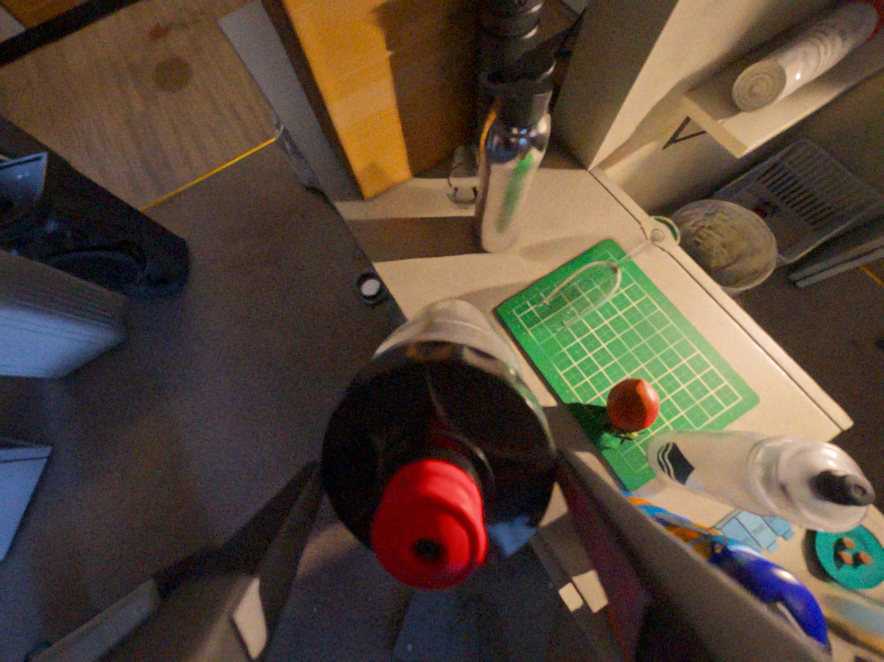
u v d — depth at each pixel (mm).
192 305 1566
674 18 333
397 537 61
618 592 57
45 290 1283
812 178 1353
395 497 62
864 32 425
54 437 1441
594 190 519
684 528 254
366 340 1447
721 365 429
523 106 278
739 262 1092
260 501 1299
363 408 81
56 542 1319
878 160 1173
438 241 517
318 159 581
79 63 2122
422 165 542
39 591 1274
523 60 269
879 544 441
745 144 452
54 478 1391
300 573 1218
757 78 431
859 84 1119
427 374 78
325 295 1524
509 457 78
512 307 474
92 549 1301
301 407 1389
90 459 1401
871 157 1184
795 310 1334
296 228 1638
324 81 357
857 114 1158
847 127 1195
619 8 364
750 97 449
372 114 419
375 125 435
